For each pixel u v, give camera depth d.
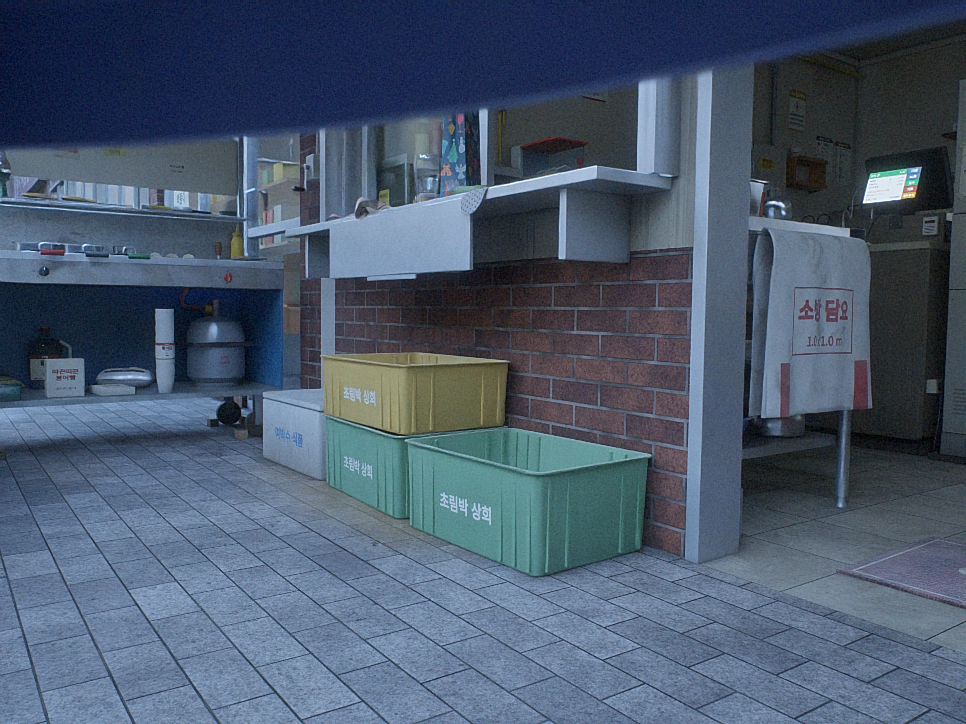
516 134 4.017
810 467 3.049
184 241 3.871
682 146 1.867
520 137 4.032
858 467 3.060
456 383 2.290
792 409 2.086
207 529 2.104
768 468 3.020
